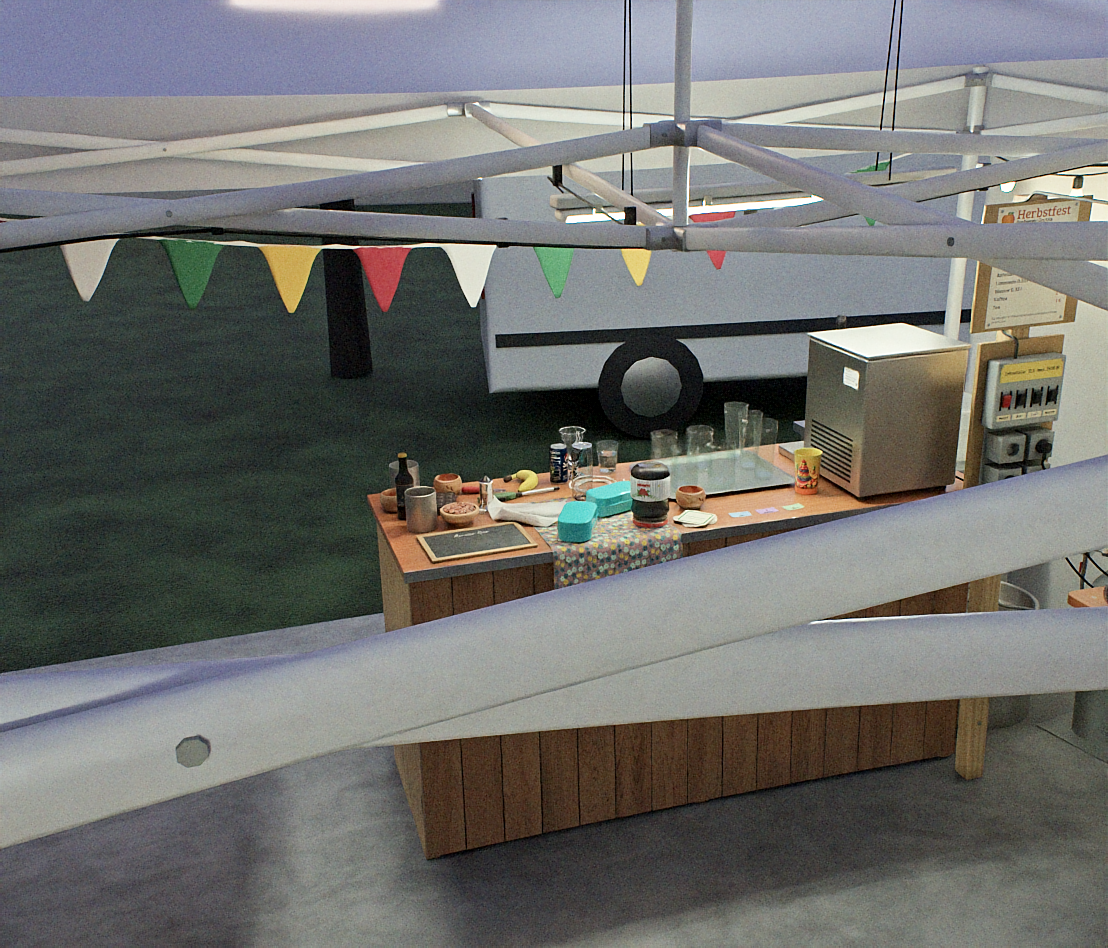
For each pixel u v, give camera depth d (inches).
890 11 152.32
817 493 142.35
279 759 18.27
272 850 141.96
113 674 18.13
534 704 20.16
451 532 132.91
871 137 99.88
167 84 147.77
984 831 142.07
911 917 128.47
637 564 130.27
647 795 144.24
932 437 138.89
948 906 130.06
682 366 287.12
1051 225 55.49
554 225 94.41
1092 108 164.82
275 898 133.96
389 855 140.07
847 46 163.30
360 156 162.34
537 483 147.37
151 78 144.67
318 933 128.39
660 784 144.28
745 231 84.58
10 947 129.28
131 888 136.94
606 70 160.01
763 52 160.34
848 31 157.25
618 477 150.09
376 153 162.80
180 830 146.56
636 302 281.78
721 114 174.91
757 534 137.06
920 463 139.58
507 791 138.27
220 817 148.62
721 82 173.17
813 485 141.68
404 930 128.20
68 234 84.14
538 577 130.64
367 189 88.74
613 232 95.99
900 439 137.74
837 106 177.21
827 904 130.38
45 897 136.42
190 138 155.69
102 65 138.20
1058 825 143.15
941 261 284.68
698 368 287.62
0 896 137.09
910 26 158.32
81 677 17.99
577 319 281.97
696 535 132.36
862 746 151.37
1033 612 23.08
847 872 135.27
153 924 131.15
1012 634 22.64
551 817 141.21
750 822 144.01
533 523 134.45
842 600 20.38
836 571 20.16
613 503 136.29
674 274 280.32
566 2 134.82
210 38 133.35
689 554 135.32
